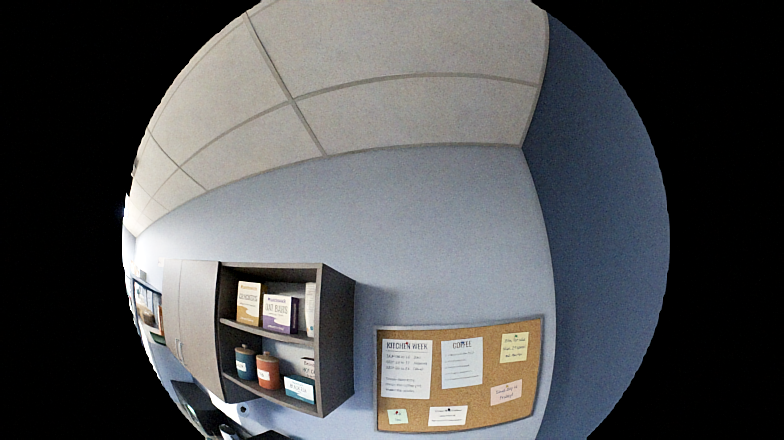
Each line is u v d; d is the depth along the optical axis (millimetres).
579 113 431
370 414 731
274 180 1212
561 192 700
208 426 388
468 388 703
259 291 737
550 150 725
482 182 996
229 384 561
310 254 1007
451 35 494
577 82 349
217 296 657
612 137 297
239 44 353
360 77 706
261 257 1049
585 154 480
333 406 563
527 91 673
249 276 869
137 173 563
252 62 496
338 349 683
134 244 2237
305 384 577
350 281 862
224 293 692
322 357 565
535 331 729
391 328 826
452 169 1042
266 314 692
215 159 1026
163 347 574
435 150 1094
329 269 680
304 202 1111
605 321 388
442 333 797
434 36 509
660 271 126
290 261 1012
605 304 407
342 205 1065
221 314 651
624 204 318
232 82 551
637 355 136
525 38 398
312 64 608
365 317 879
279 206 1135
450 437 641
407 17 429
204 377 527
